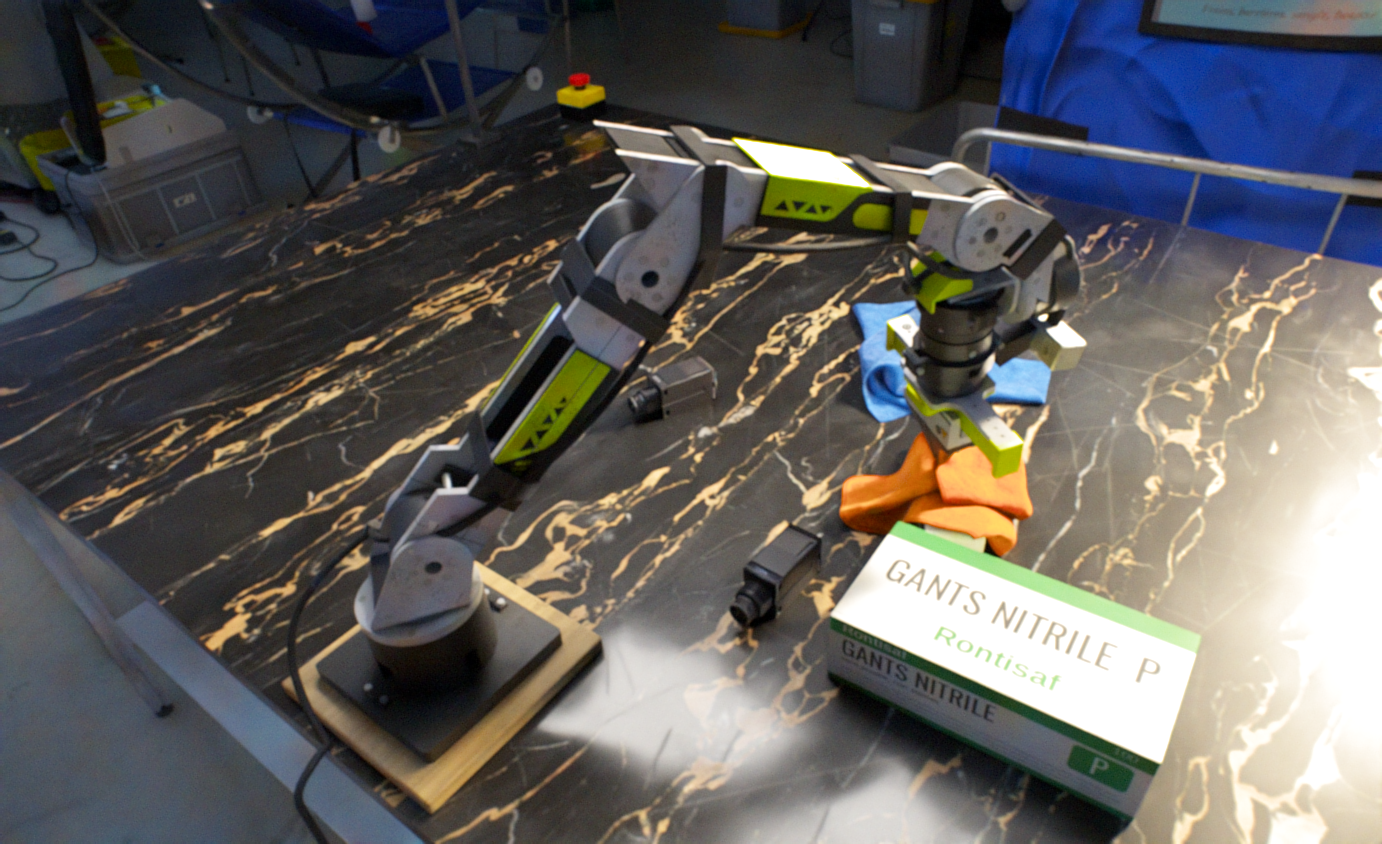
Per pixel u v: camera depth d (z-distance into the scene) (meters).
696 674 0.741
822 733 0.693
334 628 0.798
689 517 0.890
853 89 4.334
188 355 1.177
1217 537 0.839
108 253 3.189
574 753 0.689
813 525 0.874
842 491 0.911
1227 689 0.708
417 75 3.513
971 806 0.642
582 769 0.678
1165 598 0.784
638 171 0.522
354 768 0.687
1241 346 1.087
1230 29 1.355
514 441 0.599
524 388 0.651
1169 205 1.549
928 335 0.709
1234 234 1.513
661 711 0.715
